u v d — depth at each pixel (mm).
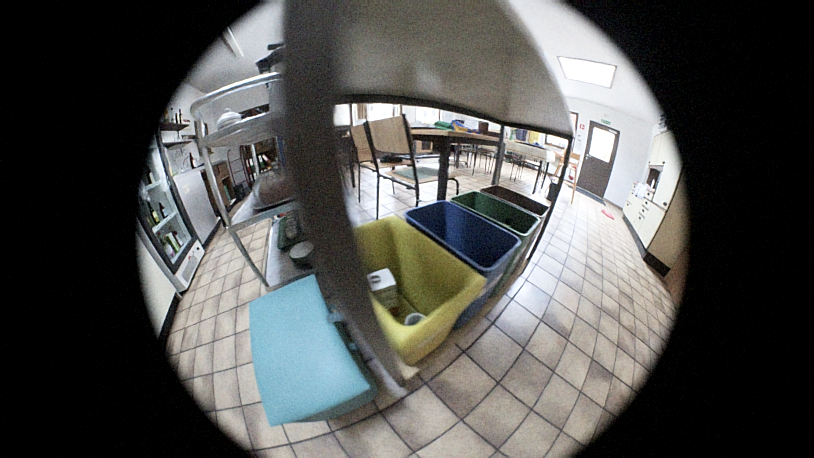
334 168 53
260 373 202
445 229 687
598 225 1484
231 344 402
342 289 81
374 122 834
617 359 271
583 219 1602
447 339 520
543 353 484
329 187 55
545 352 485
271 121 328
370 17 55
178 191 512
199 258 772
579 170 3151
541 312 667
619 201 2301
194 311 417
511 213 634
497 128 4838
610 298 598
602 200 2677
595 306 596
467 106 468
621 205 2268
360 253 79
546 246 1135
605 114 1743
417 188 870
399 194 1966
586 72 1120
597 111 1917
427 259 436
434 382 462
